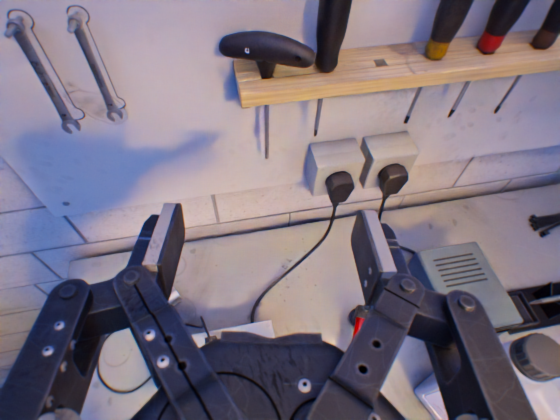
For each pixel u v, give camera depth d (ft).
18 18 1.050
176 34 1.193
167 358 0.307
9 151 1.448
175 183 1.796
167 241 0.441
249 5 1.162
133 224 2.136
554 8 1.253
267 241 2.292
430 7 1.290
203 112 1.473
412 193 2.481
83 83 1.271
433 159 2.053
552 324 1.996
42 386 0.301
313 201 2.307
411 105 1.515
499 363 0.340
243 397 0.306
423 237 2.325
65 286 0.373
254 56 1.170
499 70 1.327
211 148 1.647
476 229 2.366
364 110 1.637
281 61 1.164
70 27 1.000
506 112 1.841
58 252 2.226
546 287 1.994
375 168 1.751
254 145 1.685
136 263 0.429
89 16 1.097
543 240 2.324
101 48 1.184
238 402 0.303
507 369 0.335
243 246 2.268
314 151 1.716
